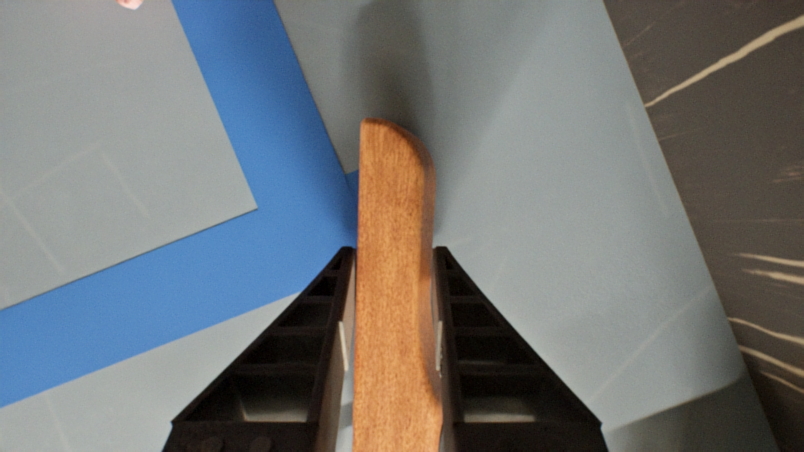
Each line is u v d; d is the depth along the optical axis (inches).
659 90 6.43
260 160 7.03
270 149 7.02
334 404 4.82
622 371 7.12
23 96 7.04
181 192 7.07
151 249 7.11
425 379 6.02
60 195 7.09
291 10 6.94
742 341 6.92
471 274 7.08
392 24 6.93
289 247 7.08
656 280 7.05
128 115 7.03
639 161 6.98
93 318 7.16
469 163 7.01
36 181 7.09
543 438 3.83
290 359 5.13
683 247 7.03
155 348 7.18
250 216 7.07
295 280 7.10
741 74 4.96
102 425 7.24
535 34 6.92
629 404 7.14
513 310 7.09
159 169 7.06
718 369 7.10
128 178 7.07
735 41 4.87
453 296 5.45
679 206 7.00
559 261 7.05
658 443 7.16
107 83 7.01
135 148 7.05
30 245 7.13
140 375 7.20
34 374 7.21
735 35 4.84
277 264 7.10
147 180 7.07
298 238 7.07
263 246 7.09
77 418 7.24
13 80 7.03
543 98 6.95
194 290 7.13
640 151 6.97
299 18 6.94
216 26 6.95
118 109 7.03
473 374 4.43
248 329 7.15
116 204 7.09
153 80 7.01
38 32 6.99
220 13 6.94
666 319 7.07
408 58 6.95
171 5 6.96
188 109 7.02
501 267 7.07
